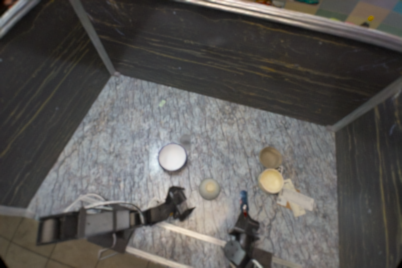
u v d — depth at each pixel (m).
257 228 0.646
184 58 1.033
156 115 1.198
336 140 1.150
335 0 1.299
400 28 1.319
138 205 0.958
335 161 1.103
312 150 1.130
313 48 0.779
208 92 1.237
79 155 1.063
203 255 0.872
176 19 0.838
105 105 1.218
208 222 0.935
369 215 0.784
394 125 0.777
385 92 0.832
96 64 1.153
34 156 0.902
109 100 1.236
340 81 0.880
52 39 0.838
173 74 1.176
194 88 1.241
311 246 0.902
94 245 1.547
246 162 1.082
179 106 1.235
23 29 0.709
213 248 0.886
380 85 0.836
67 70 0.961
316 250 0.895
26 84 0.779
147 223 0.705
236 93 1.169
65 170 1.022
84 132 1.128
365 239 0.770
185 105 1.240
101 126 1.150
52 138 0.979
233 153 1.103
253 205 0.979
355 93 0.915
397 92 0.801
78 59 1.010
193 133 1.151
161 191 0.993
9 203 0.829
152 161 1.064
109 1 0.848
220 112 1.226
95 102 1.226
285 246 0.899
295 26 0.722
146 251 0.870
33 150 0.889
